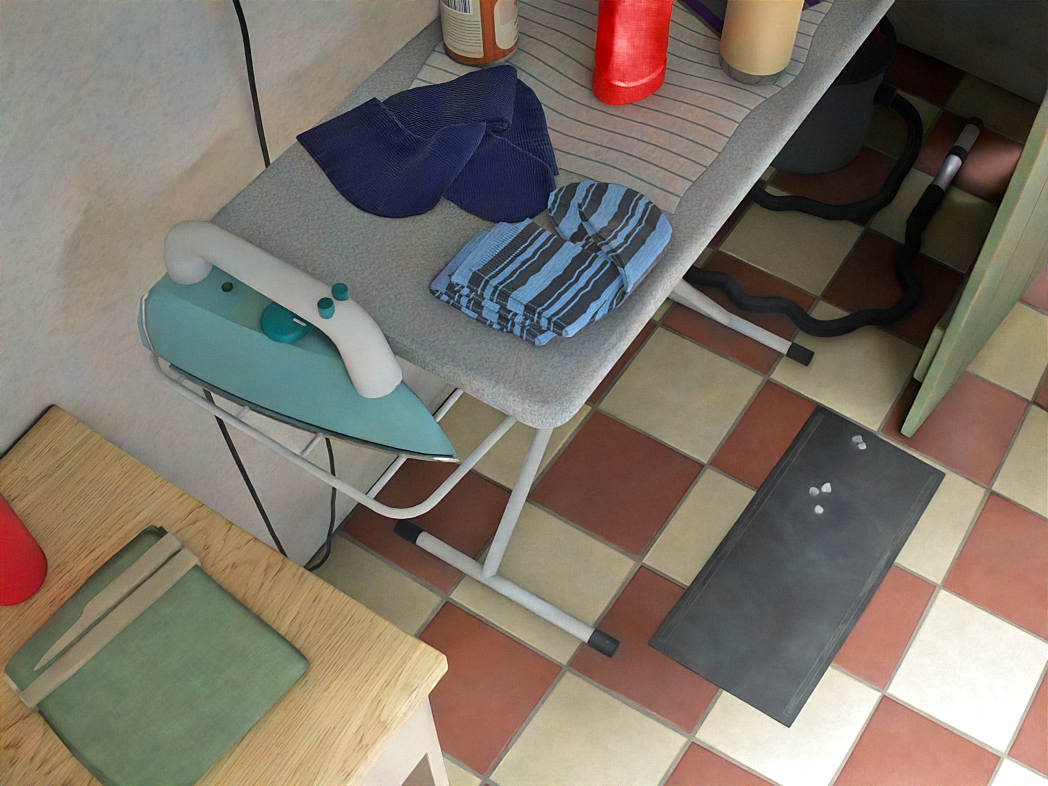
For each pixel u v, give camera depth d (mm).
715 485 1939
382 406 935
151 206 1142
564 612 1793
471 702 1733
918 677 1750
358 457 1838
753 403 2028
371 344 891
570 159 1128
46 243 1036
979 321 1840
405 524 1866
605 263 1009
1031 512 1911
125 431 1281
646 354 2084
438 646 1783
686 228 1082
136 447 1313
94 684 969
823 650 1773
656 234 1049
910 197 2300
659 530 1897
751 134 1152
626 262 1008
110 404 1235
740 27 1131
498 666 1766
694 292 1784
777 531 1887
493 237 1034
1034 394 2043
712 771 1674
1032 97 2463
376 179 1110
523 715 1723
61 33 926
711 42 1228
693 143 1141
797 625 1797
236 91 1168
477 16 1145
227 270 910
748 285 2170
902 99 2191
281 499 1681
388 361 911
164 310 967
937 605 1817
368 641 1007
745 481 1944
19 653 975
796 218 2263
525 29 1237
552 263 1011
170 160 1133
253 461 1561
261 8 1135
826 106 2168
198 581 1023
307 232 1078
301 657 985
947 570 1853
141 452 1326
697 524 1900
